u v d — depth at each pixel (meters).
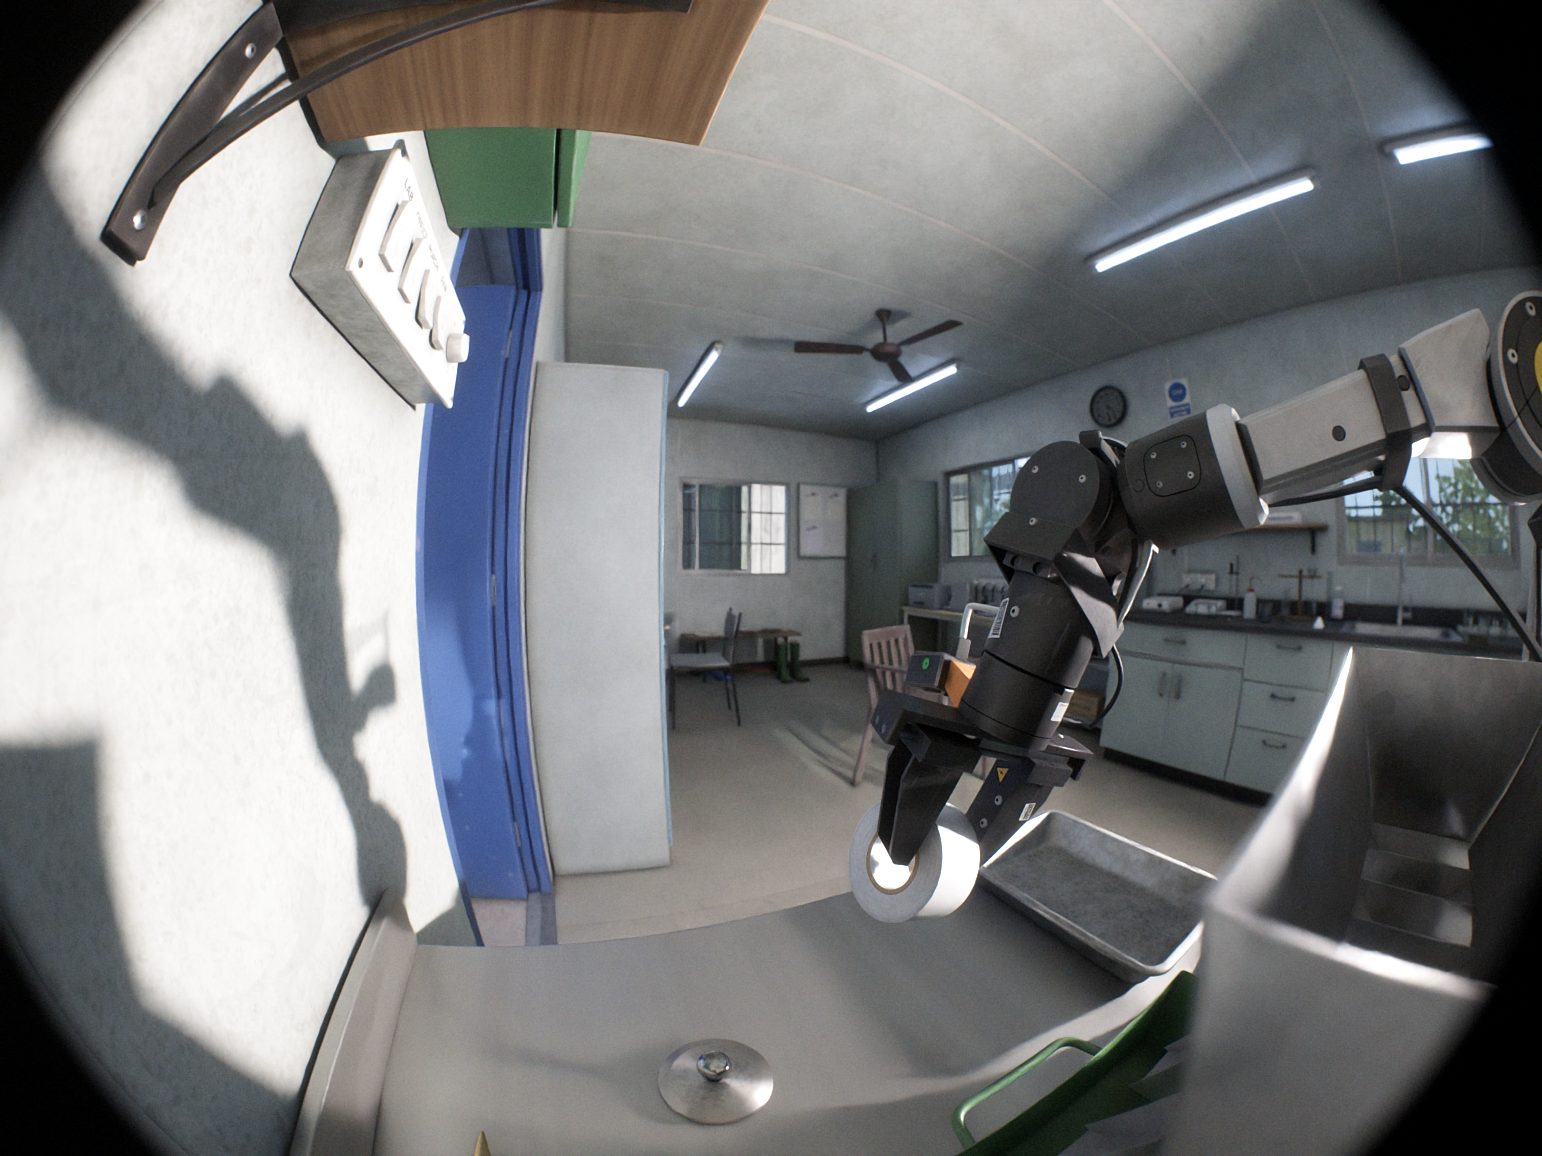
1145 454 0.179
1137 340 2.357
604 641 1.533
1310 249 0.944
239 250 0.104
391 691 0.354
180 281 0.075
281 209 0.122
